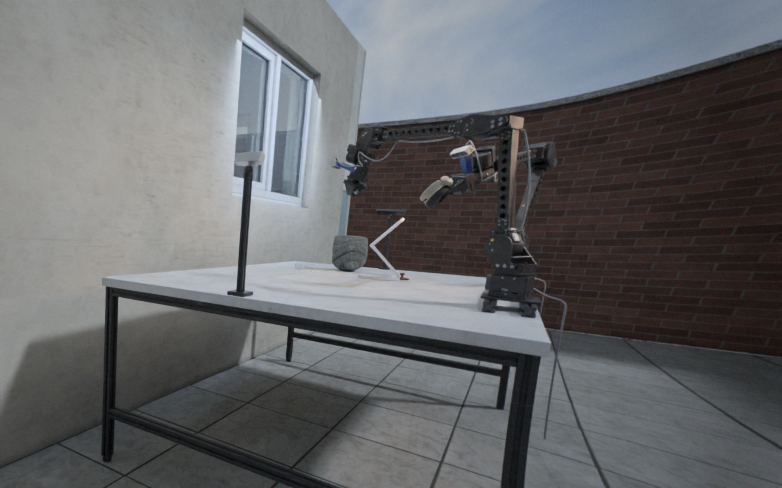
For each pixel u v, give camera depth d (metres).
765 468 2.319
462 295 1.673
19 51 1.537
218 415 2.235
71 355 1.880
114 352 1.697
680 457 2.261
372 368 3.181
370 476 1.757
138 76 1.988
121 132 1.947
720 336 4.594
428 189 1.676
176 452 1.851
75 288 1.850
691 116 4.571
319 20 3.408
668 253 4.643
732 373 3.827
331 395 2.602
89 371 1.973
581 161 4.841
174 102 2.201
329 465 1.819
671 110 4.609
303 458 1.865
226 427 2.107
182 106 2.254
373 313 1.181
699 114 4.558
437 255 5.596
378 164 5.883
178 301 1.490
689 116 4.575
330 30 3.596
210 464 1.774
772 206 4.455
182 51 2.202
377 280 2.073
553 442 2.198
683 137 4.585
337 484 1.690
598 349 4.235
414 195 5.678
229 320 2.907
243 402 2.419
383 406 2.482
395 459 1.903
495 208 5.226
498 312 1.313
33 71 1.585
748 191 4.485
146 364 2.282
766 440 2.638
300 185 3.684
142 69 2.002
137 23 1.946
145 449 1.864
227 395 2.505
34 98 1.600
